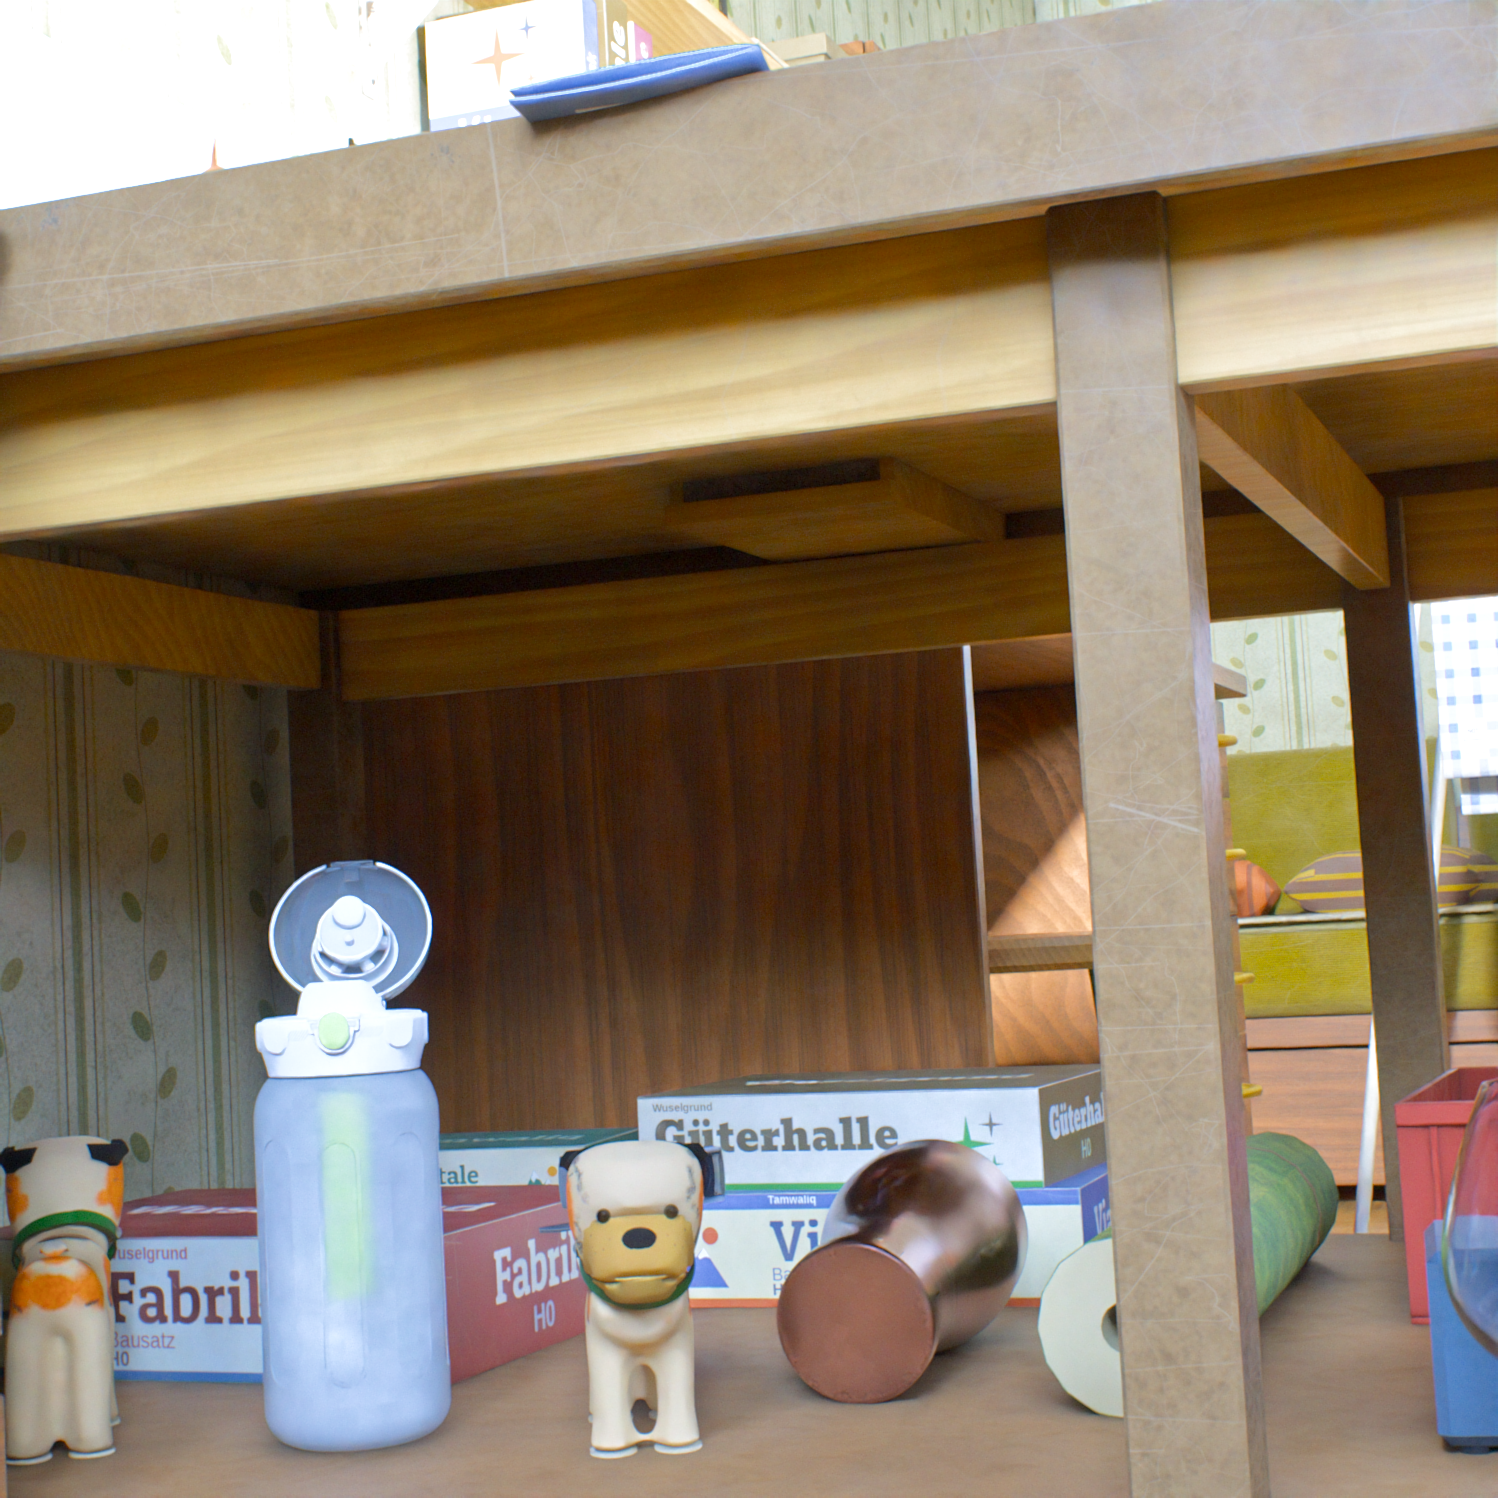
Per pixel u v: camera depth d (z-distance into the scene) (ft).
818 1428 3.910
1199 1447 3.011
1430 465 5.937
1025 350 3.201
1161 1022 3.055
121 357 3.682
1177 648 3.074
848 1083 5.403
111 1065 6.028
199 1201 5.300
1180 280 3.136
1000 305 3.216
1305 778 15.045
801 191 3.078
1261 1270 4.302
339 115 7.470
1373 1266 5.249
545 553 6.554
